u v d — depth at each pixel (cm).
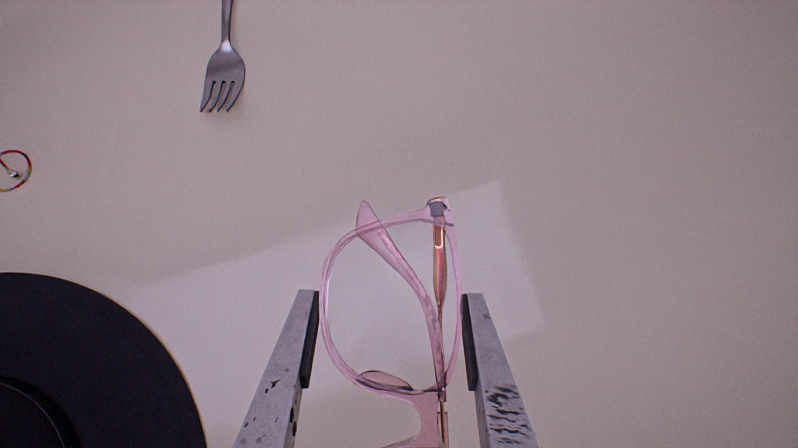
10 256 34.3
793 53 41.5
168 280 34.3
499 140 38.2
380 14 40.7
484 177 37.4
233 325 33.7
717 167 38.4
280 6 40.5
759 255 36.7
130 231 35.1
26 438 27.5
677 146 38.8
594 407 33.4
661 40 41.3
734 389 34.1
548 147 38.2
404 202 36.6
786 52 41.5
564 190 37.4
